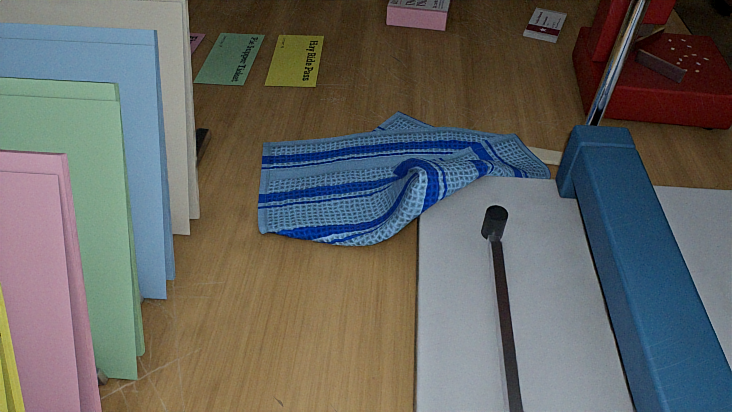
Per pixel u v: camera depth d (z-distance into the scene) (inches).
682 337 13.00
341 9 34.68
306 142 24.95
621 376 15.20
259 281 19.52
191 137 19.85
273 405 16.29
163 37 18.68
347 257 20.34
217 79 28.72
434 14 32.17
